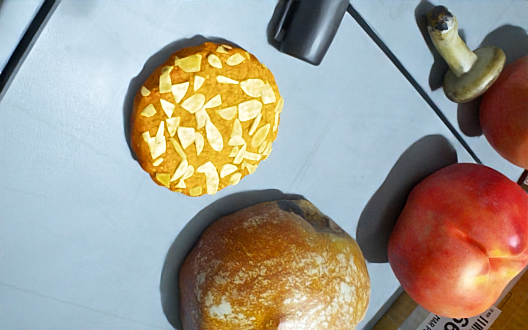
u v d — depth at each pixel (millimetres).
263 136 185
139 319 214
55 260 176
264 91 175
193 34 166
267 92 176
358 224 275
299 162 225
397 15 216
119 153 171
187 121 162
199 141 168
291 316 183
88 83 153
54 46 142
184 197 197
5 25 131
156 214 193
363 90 227
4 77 146
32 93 144
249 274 184
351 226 272
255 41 181
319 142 226
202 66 158
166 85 154
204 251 196
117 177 175
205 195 203
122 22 150
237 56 164
